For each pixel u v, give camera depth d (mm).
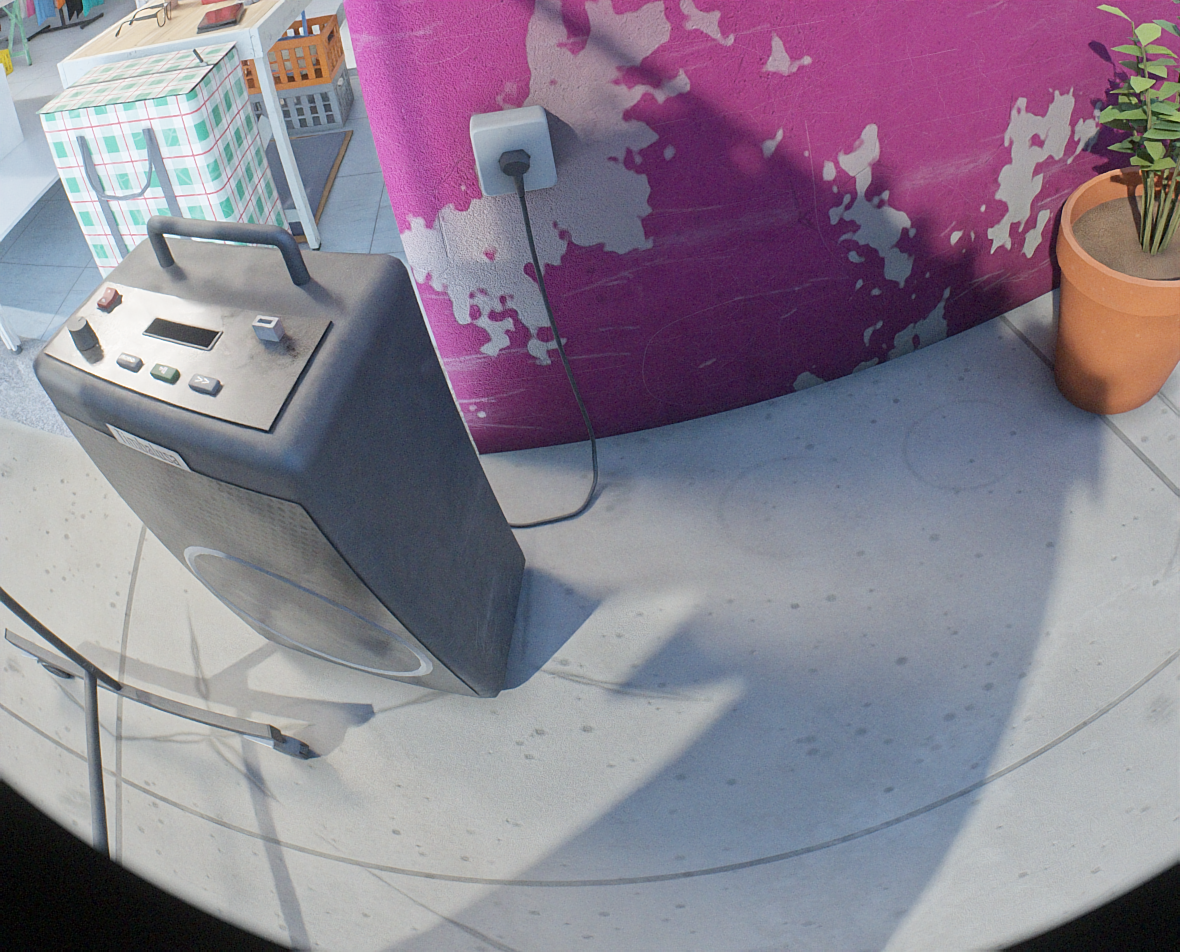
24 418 767
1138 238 850
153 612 464
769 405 1026
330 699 429
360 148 2146
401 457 491
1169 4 1050
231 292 528
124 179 1065
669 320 959
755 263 965
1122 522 577
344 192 1866
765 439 952
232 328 473
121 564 533
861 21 914
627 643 597
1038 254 1100
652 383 982
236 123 1264
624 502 855
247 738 266
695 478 891
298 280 544
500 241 881
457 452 611
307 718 378
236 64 1319
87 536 555
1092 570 520
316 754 311
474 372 919
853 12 909
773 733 419
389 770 322
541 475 915
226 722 270
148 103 1054
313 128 2287
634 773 369
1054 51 1001
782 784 326
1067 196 1083
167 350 431
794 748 387
